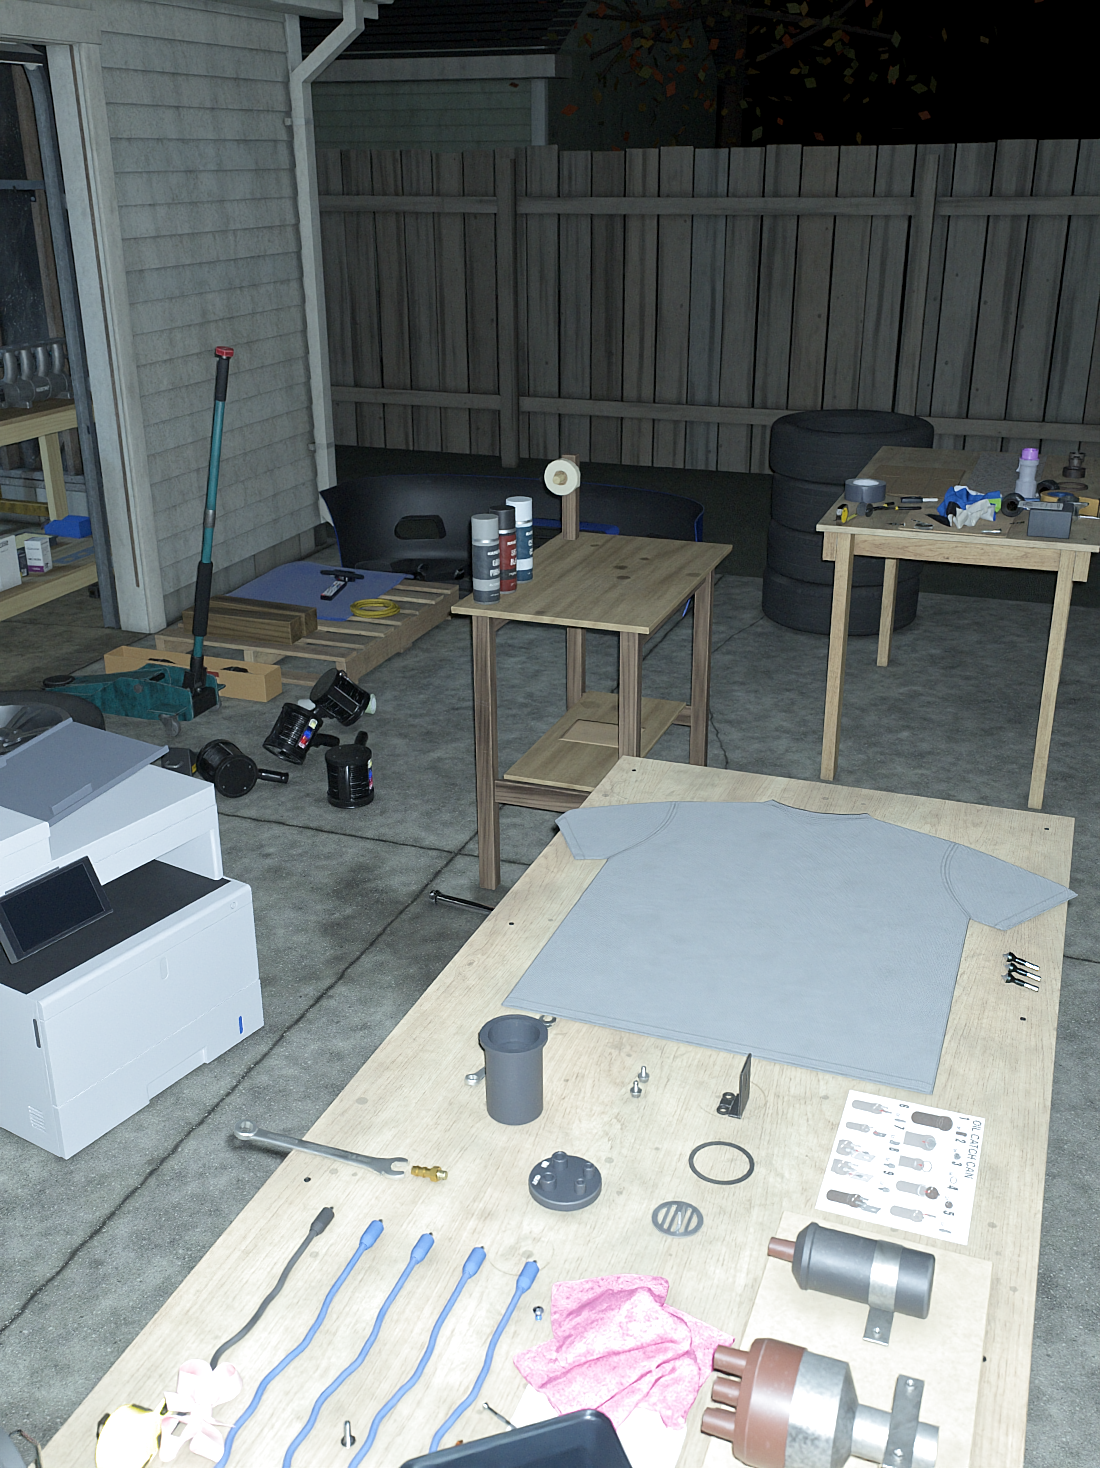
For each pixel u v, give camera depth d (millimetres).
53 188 5301
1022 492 4304
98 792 2814
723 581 6483
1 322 7308
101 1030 2791
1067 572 3965
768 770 4502
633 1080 1670
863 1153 1547
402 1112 1618
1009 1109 1619
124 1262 2531
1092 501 4169
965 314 7889
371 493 6632
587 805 2372
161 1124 2884
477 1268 1380
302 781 4446
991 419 8018
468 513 6708
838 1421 1087
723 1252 1411
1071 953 3473
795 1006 1804
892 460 4981
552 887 2108
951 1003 1814
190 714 4805
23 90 6727
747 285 8249
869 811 2344
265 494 6505
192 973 2973
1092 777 4438
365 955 3479
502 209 8459
